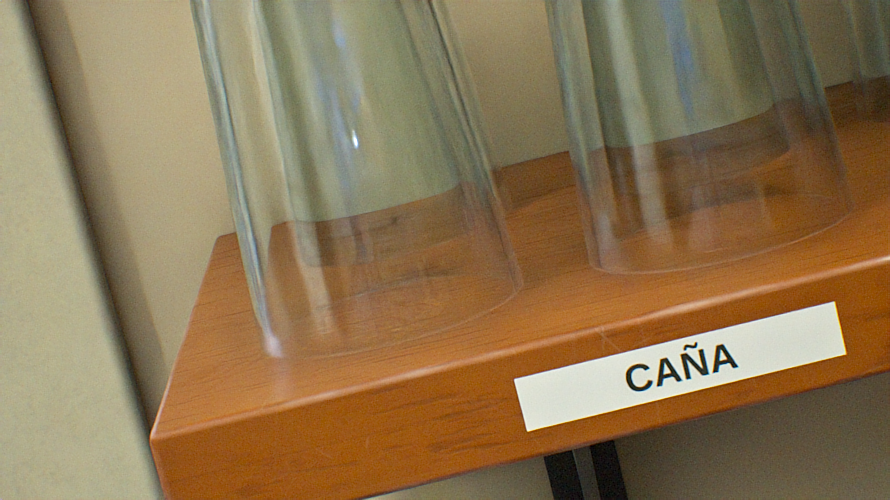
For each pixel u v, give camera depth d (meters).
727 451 0.774
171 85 0.746
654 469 0.775
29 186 0.736
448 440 0.542
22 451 0.753
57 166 0.735
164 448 0.540
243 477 0.542
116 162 0.751
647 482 0.776
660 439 0.773
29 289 0.743
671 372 0.539
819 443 0.774
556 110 0.751
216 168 0.752
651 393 0.540
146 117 0.748
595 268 0.590
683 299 0.542
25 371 0.748
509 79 0.749
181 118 0.748
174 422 0.545
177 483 0.542
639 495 0.776
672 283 0.558
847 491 0.778
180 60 0.745
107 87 0.746
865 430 0.774
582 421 0.542
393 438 0.541
